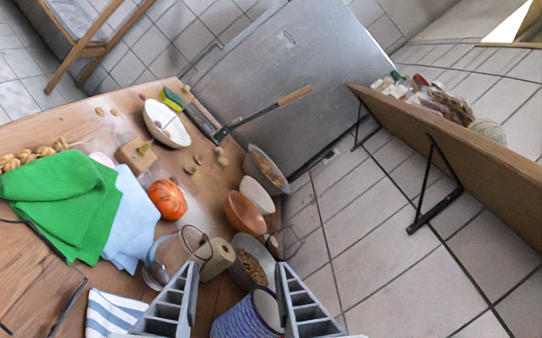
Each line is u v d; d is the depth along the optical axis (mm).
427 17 2089
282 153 1556
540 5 1139
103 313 371
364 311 624
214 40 2145
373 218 864
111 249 450
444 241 615
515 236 483
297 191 1424
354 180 1119
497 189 443
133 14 2012
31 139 450
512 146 648
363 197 988
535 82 734
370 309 617
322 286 790
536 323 342
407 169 925
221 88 1453
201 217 788
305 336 120
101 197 463
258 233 865
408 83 1188
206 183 937
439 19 2020
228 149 1303
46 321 298
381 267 693
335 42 1391
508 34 1199
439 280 547
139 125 818
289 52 1405
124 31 2050
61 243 389
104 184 468
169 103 1076
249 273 721
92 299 368
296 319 127
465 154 492
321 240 968
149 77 2216
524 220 400
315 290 797
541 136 590
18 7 1942
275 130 1520
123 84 2224
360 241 826
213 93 1459
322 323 119
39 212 374
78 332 327
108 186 494
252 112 1491
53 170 428
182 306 119
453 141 509
